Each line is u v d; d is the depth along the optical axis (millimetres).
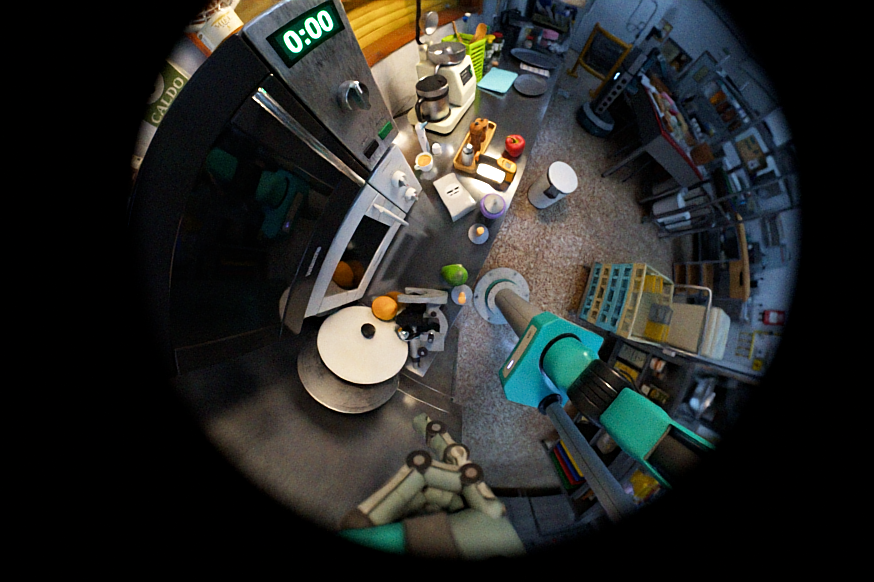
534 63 802
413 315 390
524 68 785
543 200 1232
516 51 864
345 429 142
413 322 372
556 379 257
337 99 138
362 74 149
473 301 1205
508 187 572
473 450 763
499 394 977
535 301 1203
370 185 318
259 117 69
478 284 1197
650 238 1342
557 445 618
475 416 906
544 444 713
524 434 817
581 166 1546
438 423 71
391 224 455
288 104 90
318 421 123
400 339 381
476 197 560
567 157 1567
